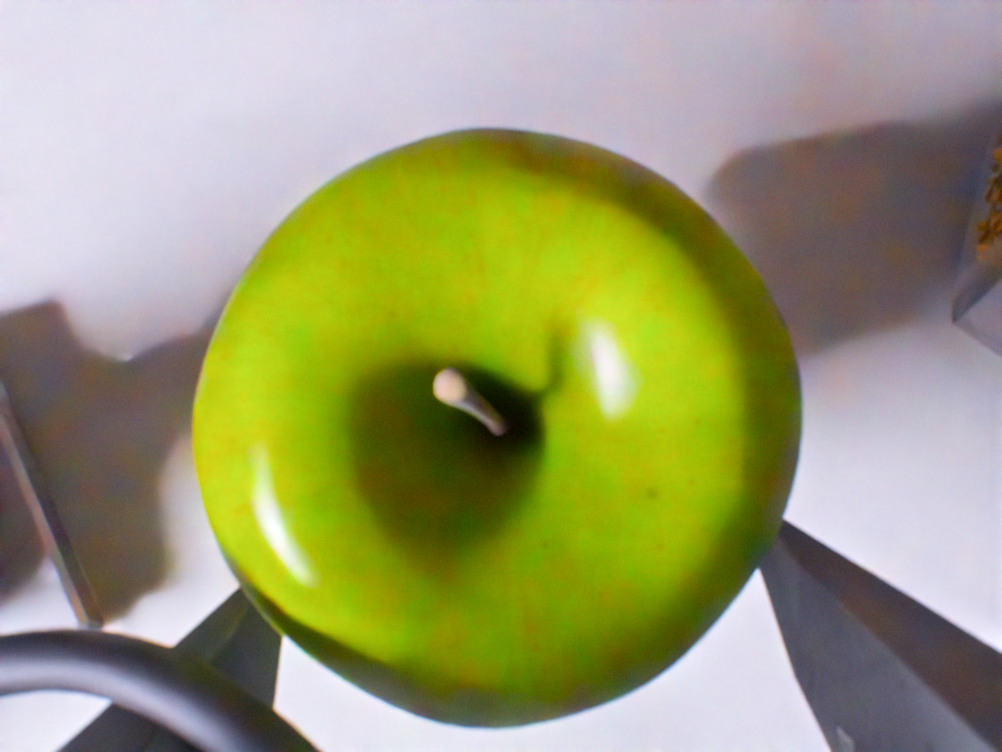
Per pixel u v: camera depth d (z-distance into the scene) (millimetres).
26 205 216
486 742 163
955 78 212
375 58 227
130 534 183
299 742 73
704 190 205
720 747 160
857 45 218
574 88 219
